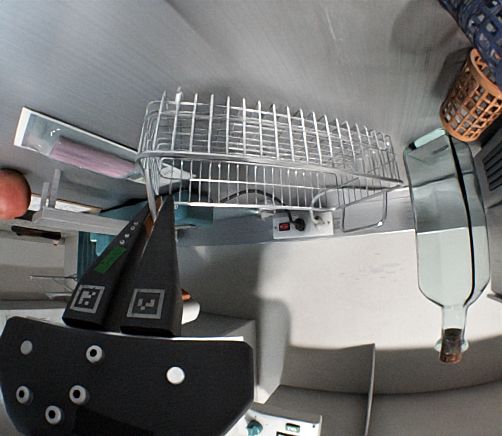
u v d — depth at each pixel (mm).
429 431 211
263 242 605
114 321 79
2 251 968
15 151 171
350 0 71
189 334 450
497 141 135
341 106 163
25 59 73
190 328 494
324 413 365
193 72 126
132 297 80
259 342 574
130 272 104
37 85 98
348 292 490
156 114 123
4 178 190
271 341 558
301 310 537
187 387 51
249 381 56
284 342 541
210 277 685
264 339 569
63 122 148
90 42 83
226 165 285
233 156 131
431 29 74
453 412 228
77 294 75
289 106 167
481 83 72
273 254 599
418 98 136
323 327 502
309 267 547
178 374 53
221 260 675
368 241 488
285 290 566
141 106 154
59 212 237
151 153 118
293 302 551
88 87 119
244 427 313
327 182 357
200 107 165
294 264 567
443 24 67
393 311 430
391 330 423
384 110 160
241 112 175
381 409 331
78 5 58
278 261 589
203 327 507
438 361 346
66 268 1392
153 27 86
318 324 510
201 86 140
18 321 52
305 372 498
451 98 108
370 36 92
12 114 114
